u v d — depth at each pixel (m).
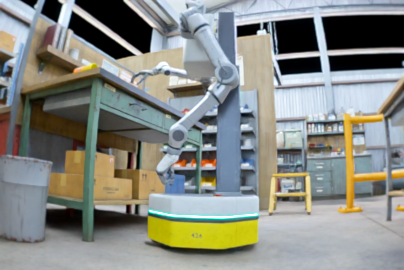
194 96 4.362
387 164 1.785
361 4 6.288
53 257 0.873
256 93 3.983
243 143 3.936
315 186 5.409
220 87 1.250
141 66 4.911
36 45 1.751
